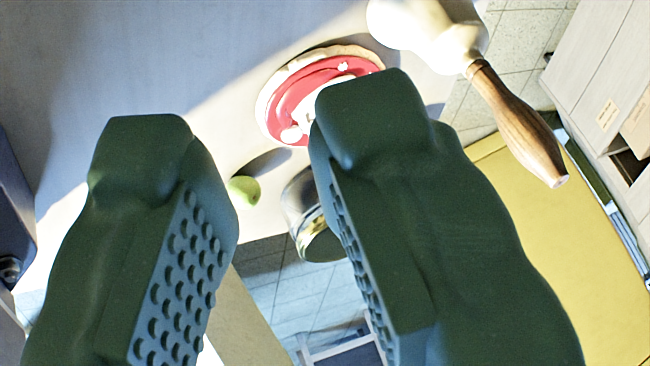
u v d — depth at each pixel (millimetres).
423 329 59
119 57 293
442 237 68
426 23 314
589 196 1936
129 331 63
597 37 1513
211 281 89
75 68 284
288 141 393
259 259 2278
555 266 1854
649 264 1775
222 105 360
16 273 321
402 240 67
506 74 1869
